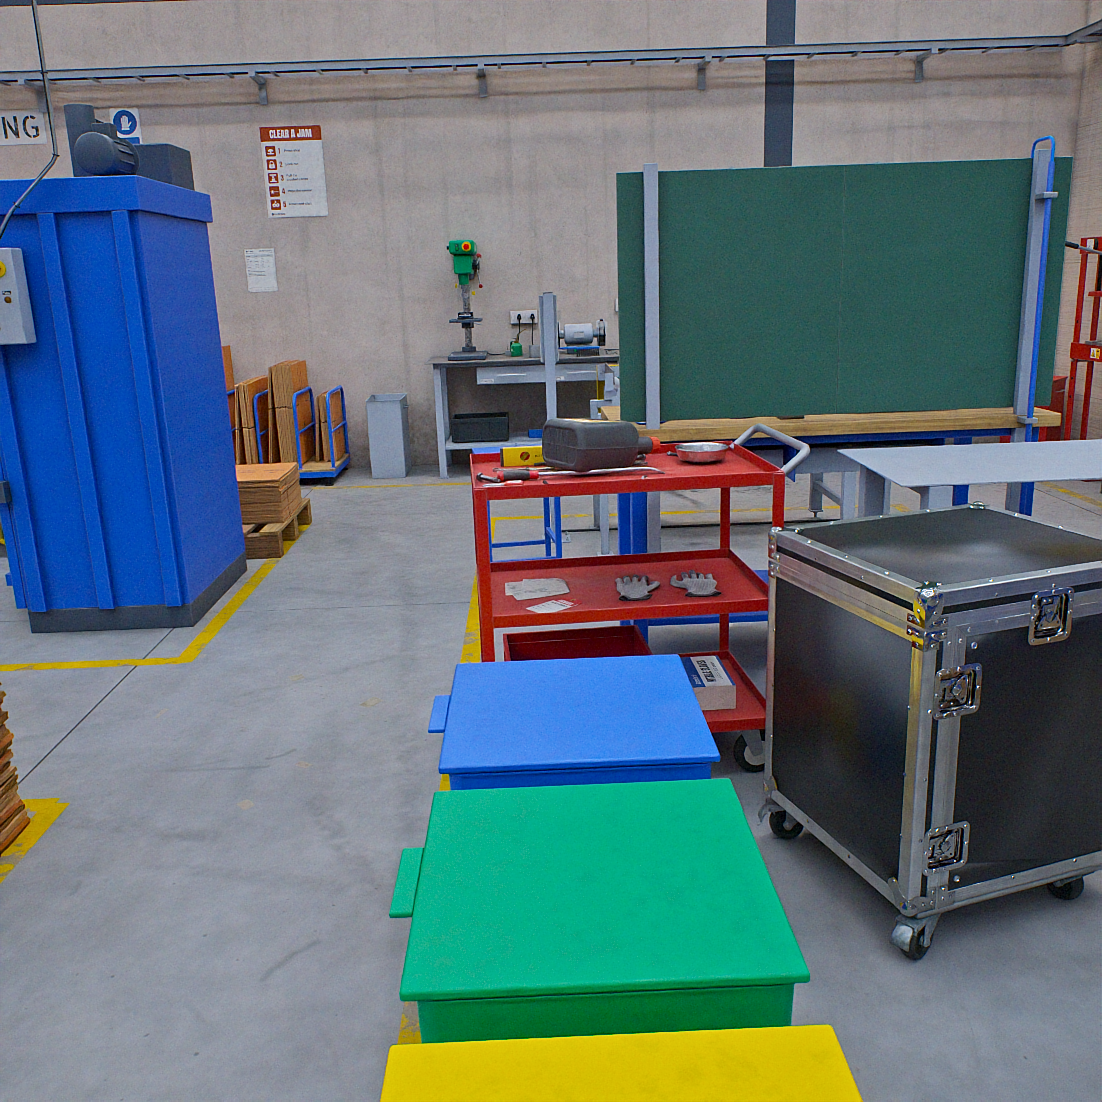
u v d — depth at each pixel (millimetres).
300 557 5153
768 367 3153
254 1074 1776
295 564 5027
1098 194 6879
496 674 1842
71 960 2098
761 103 7023
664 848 1265
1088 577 1899
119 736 3150
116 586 4097
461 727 1629
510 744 1563
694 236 3047
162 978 2033
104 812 2692
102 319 3829
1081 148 7064
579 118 7020
